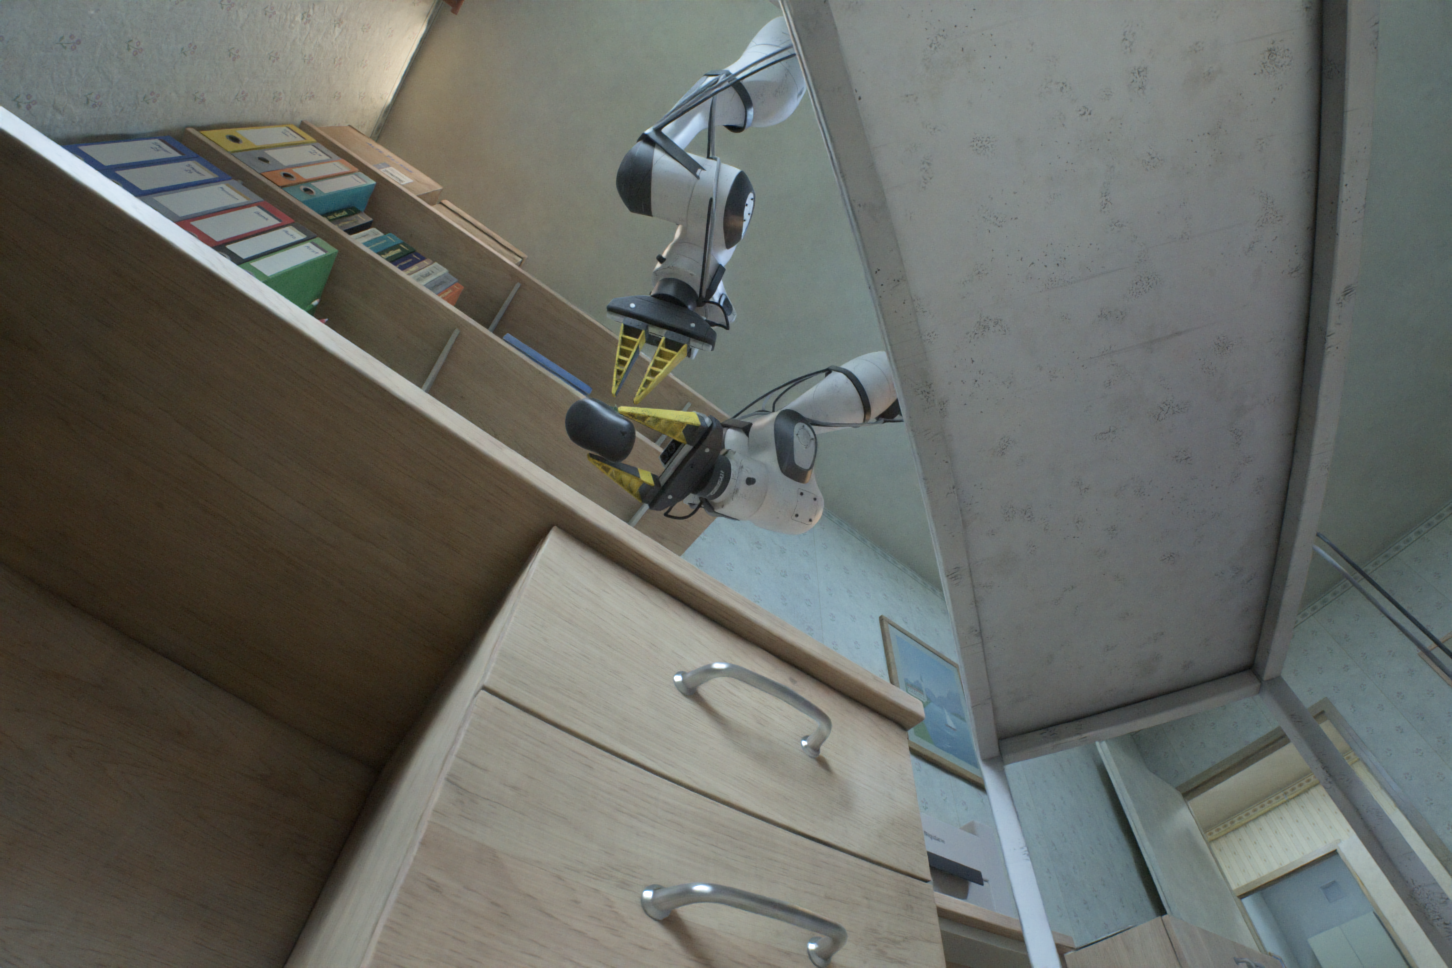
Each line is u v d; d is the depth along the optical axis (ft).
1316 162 1.200
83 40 2.595
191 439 1.541
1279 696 1.984
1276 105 1.145
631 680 1.458
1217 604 1.947
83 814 1.607
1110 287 1.399
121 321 1.348
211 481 1.618
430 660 1.986
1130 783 8.425
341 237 3.956
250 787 2.013
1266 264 1.338
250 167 3.725
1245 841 13.221
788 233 6.868
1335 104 1.090
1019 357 1.509
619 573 1.691
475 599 1.824
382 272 4.100
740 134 6.294
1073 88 1.169
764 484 2.867
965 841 3.042
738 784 1.442
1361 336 7.100
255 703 2.202
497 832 0.999
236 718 2.132
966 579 1.789
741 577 6.298
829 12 1.056
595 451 2.495
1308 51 1.079
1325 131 1.143
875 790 1.745
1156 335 1.457
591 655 1.430
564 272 7.141
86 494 1.660
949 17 1.112
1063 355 1.500
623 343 2.690
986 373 1.536
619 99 6.102
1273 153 1.200
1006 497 1.732
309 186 4.057
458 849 0.934
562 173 6.523
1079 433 1.616
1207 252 1.335
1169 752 10.550
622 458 2.444
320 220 3.888
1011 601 1.942
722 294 2.856
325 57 4.522
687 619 1.746
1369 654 8.493
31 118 2.590
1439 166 5.874
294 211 3.845
